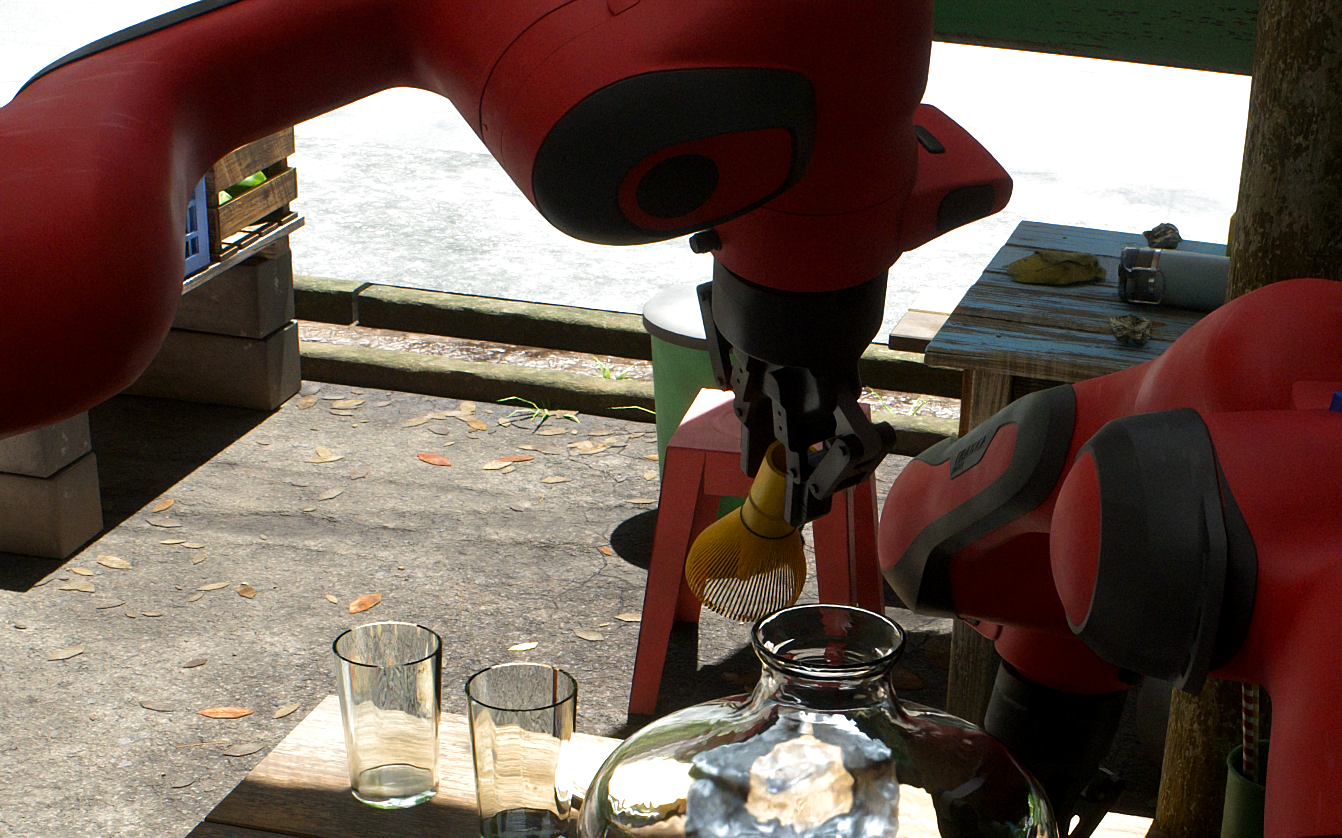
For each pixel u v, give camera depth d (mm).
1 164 771
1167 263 3159
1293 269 1365
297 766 1574
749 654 3715
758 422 1135
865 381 4864
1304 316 911
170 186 822
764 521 1160
